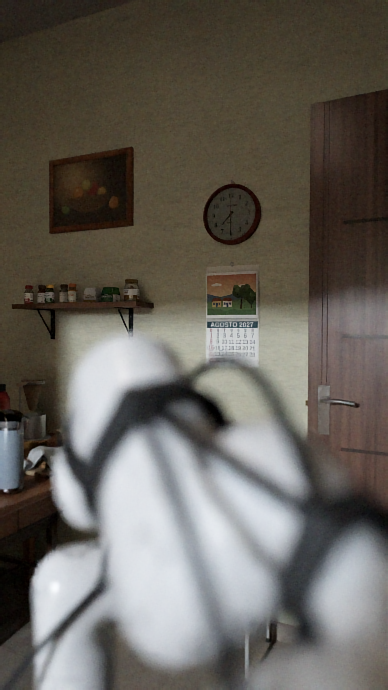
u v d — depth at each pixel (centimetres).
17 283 263.4
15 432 156.1
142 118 230.8
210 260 217.9
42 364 257.3
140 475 24.8
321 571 17.5
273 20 204.7
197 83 219.1
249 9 208.8
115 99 236.6
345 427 177.6
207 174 217.8
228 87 213.2
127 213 232.6
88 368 31.9
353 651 16.2
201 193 219.1
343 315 177.3
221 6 213.9
